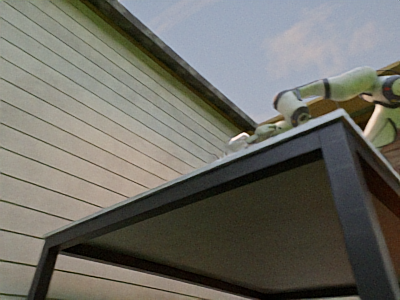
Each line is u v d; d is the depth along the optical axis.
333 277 1.872
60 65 1.905
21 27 1.805
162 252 1.541
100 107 2.019
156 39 2.477
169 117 2.526
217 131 3.021
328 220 1.161
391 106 1.425
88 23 2.210
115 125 2.060
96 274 1.619
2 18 1.740
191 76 2.746
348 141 0.666
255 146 0.799
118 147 2.013
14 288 1.345
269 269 1.772
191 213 1.134
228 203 1.057
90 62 2.093
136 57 2.476
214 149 2.868
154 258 1.630
